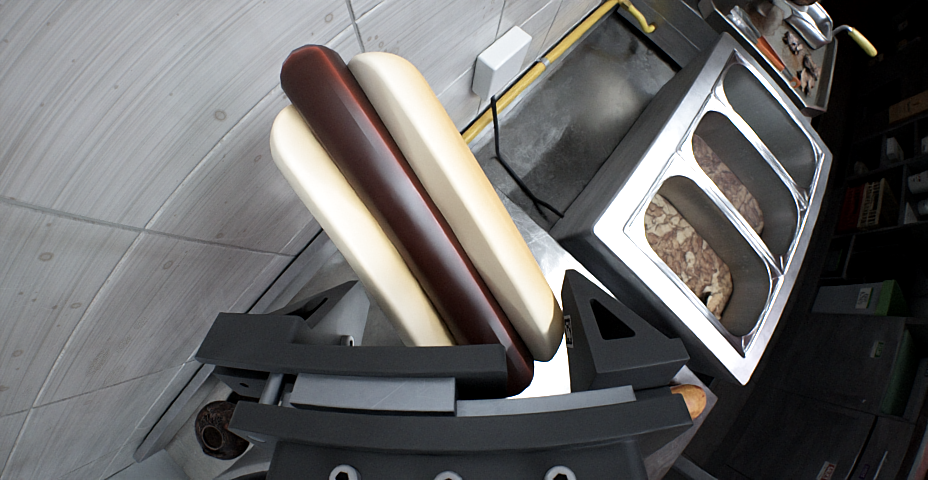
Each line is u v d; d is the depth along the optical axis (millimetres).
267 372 79
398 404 65
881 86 1471
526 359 114
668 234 521
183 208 183
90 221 123
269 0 135
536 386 445
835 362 970
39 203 91
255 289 368
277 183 262
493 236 108
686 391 409
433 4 249
